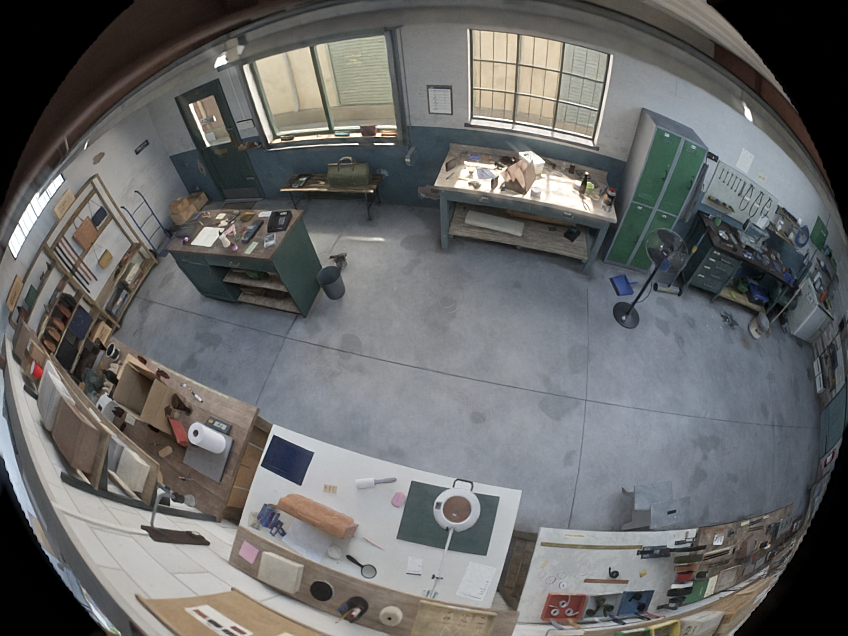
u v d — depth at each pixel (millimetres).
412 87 2685
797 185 1390
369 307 3280
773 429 2044
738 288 2824
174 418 1803
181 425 1789
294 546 1504
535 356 2884
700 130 1916
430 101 2775
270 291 3238
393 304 3277
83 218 2625
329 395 2834
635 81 1884
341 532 1322
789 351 2468
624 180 2741
